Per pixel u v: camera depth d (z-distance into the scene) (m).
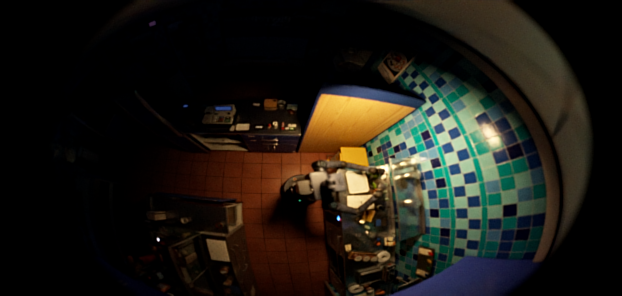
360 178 1.620
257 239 1.758
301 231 1.966
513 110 0.427
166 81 1.684
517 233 0.246
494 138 0.585
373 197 1.213
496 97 0.523
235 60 2.609
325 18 1.786
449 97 0.899
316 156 2.593
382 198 1.563
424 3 0.124
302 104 3.056
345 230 1.320
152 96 2.326
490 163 0.606
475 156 0.723
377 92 1.035
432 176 1.081
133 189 1.438
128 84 2.011
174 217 0.990
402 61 1.318
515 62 0.105
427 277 0.638
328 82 0.932
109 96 1.496
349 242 1.260
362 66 2.082
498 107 0.527
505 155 0.506
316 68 3.084
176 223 0.965
